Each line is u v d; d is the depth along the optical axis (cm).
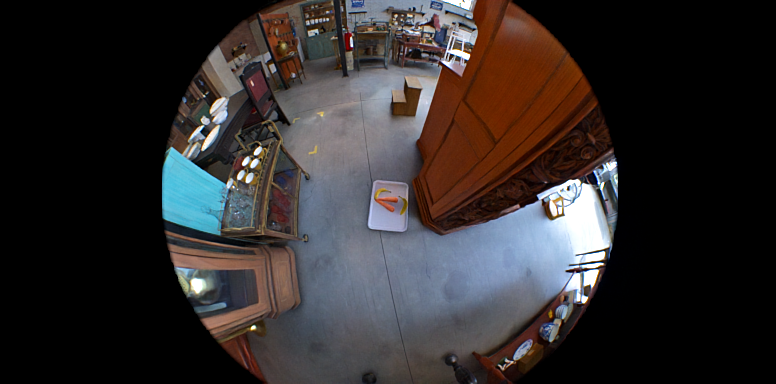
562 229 117.3
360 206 118.0
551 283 86.4
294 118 164.3
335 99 184.3
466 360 61.2
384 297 89.5
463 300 88.8
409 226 113.6
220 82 106.7
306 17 173.4
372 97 188.2
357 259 100.4
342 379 50.8
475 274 98.1
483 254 105.5
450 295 91.0
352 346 69.1
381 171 133.1
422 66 280.3
